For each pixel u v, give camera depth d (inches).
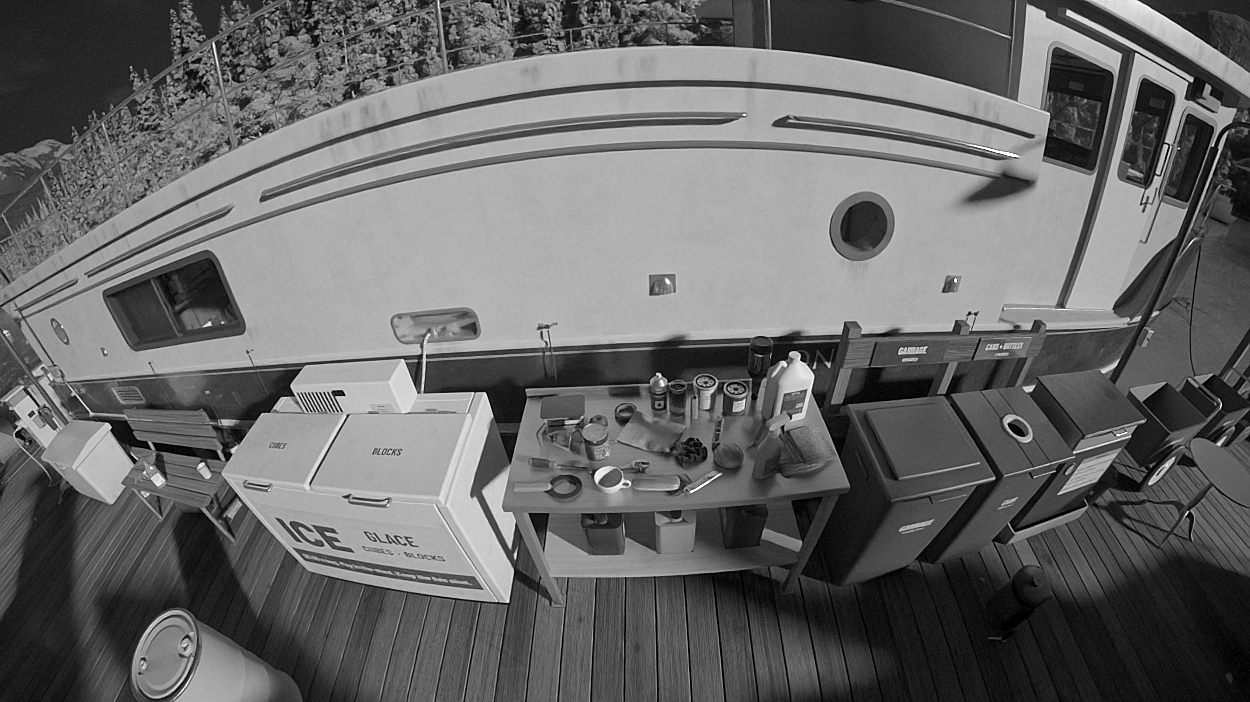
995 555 71.20
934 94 53.91
